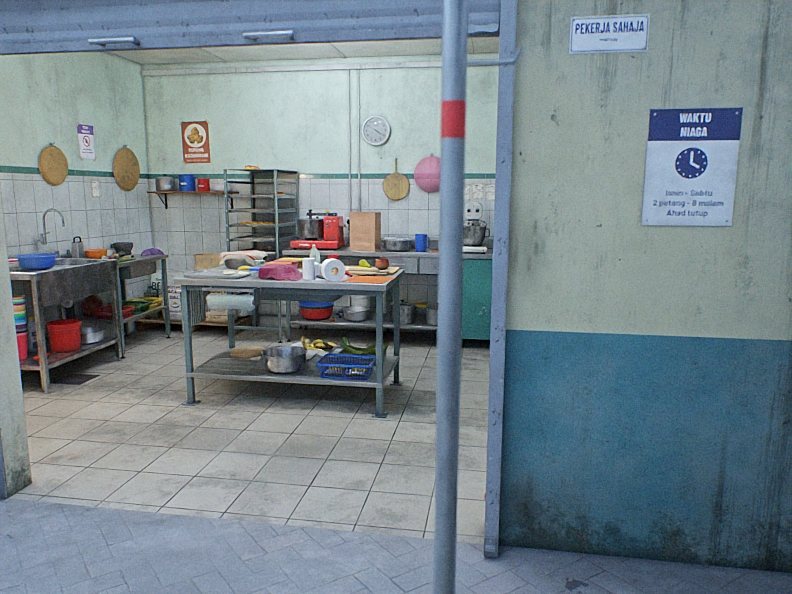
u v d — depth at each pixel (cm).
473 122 566.6
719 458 222.0
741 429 219.0
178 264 640.0
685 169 207.1
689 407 220.7
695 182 207.3
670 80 203.5
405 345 559.3
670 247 212.5
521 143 214.8
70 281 439.0
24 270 425.6
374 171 589.5
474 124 566.8
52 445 335.8
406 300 606.1
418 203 587.8
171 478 297.6
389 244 544.6
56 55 492.5
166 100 611.8
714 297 212.9
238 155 609.2
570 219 216.4
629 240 214.3
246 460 317.9
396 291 433.7
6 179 446.1
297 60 583.6
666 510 228.5
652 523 230.3
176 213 630.6
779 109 199.7
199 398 413.3
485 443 340.6
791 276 207.7
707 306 213.8
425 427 363.5
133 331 610.1
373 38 207.9
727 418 219.2
